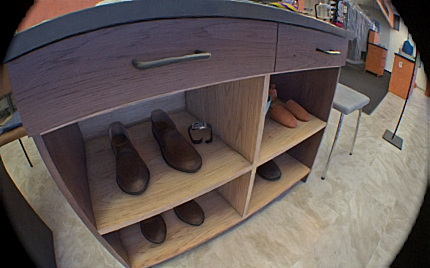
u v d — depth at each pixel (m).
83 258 0.588
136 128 0.750
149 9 0.206
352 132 1.471
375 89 2.833
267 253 0.681
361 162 1.125
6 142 0.572
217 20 0.286
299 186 0.996
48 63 0.174
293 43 0.410
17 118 0.665
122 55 0.234
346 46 0.591
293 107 0.830
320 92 0.783
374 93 2.588
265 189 0.856
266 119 0.813
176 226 0.693
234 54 0.337
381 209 0.758
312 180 1.027
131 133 0.719
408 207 0.698
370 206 0.797
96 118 0.661
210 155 0.615
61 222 0.719
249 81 0.485
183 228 0.687
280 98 1.005
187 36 0.274
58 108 0.209
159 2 0.207
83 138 0.658
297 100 0.912
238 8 0.272
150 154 0.615
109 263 0.602
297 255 0.654
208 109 0.705
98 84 0.233
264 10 0.299
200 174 0.544
